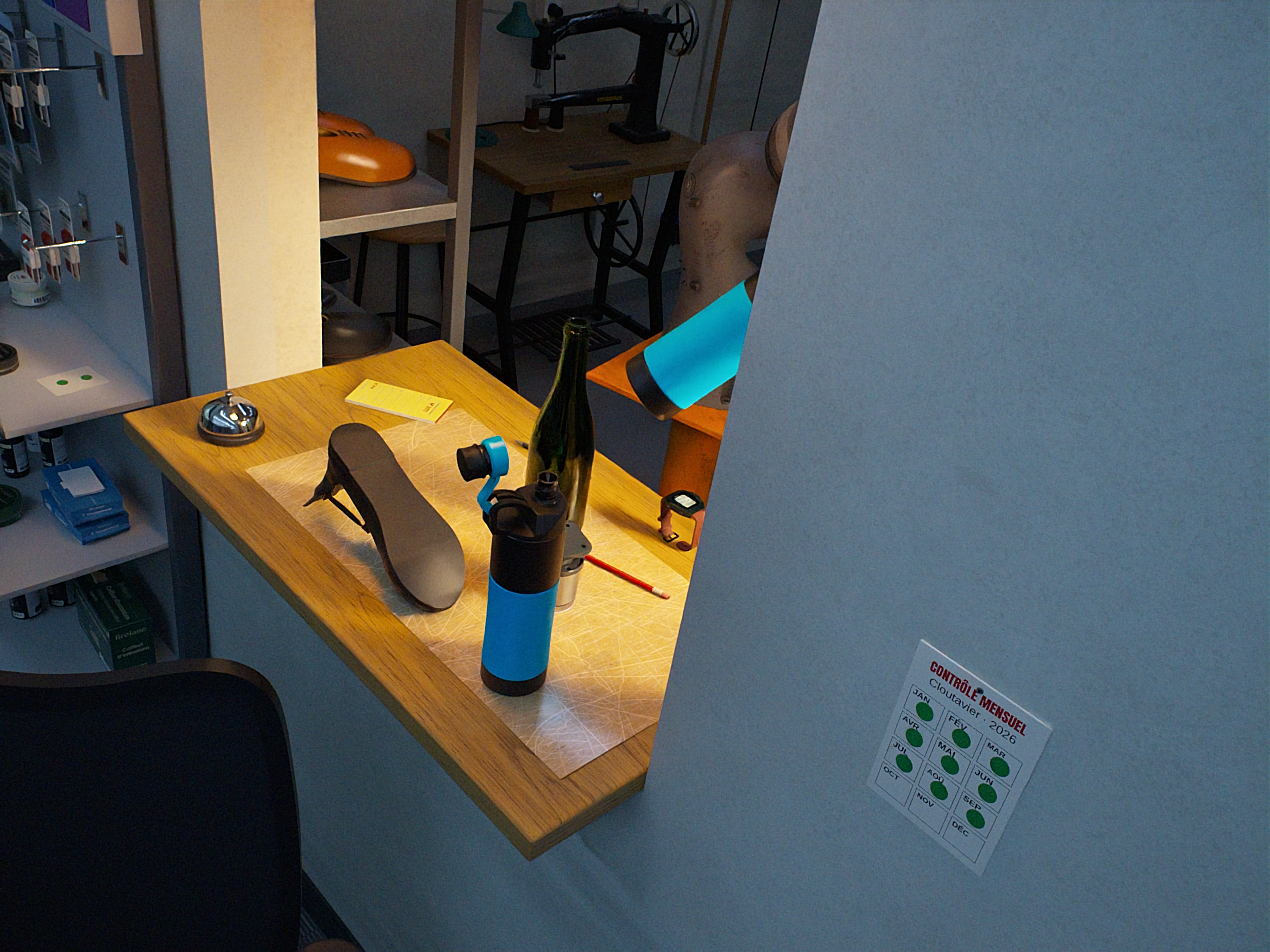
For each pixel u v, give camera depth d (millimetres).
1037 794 820
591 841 1294
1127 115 638
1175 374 660
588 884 1327
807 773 992
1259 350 625
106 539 1898
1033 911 855
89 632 2099
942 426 783
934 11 702
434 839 1605
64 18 1516
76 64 1612
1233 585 673
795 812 1019
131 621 1993
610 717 1223
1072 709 777
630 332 4279
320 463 1534
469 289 3680
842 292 811
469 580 1378
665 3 3885
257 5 1418
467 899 1582
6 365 1741
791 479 900
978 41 687
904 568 844
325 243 3171
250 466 1507
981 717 832
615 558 1459
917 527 824
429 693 1215
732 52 4229
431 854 1627
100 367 1809
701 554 1007
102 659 2072
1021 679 799
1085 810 795
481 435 1657
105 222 1716
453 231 1937
